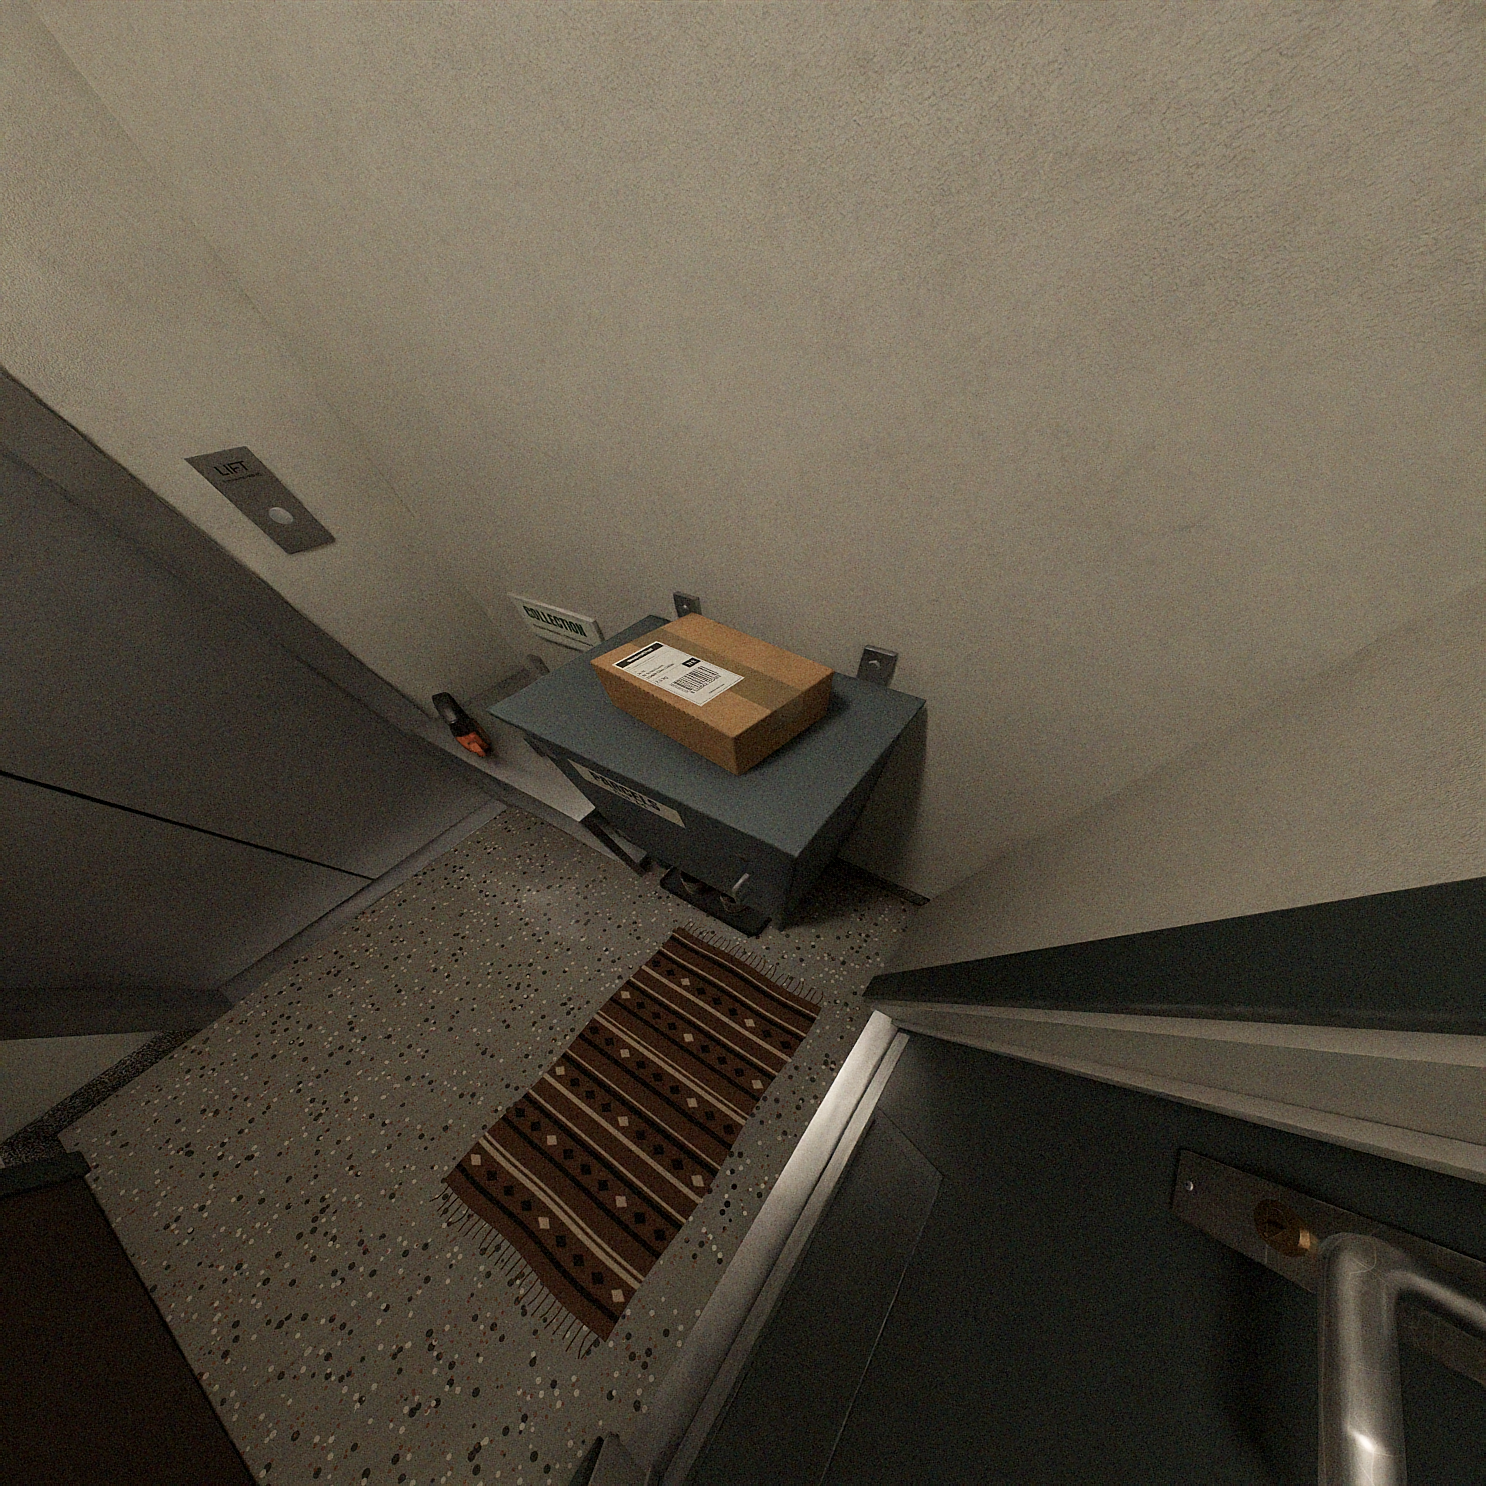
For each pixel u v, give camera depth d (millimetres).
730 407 400
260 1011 1114
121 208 490
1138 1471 228
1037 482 336
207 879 987
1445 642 262
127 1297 790
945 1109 626
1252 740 369
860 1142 812
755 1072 1005
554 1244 838
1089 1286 306
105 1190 905
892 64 224
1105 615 389
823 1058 1023
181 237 525
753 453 424
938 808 789
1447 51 167
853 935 1203
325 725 998
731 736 417
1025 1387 301
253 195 459
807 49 233
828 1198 787
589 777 669
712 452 444
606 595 749
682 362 389
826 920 1231
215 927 1057
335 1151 936
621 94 277
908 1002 755
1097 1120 387
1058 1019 357
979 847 832
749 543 514
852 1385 440
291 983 1156
